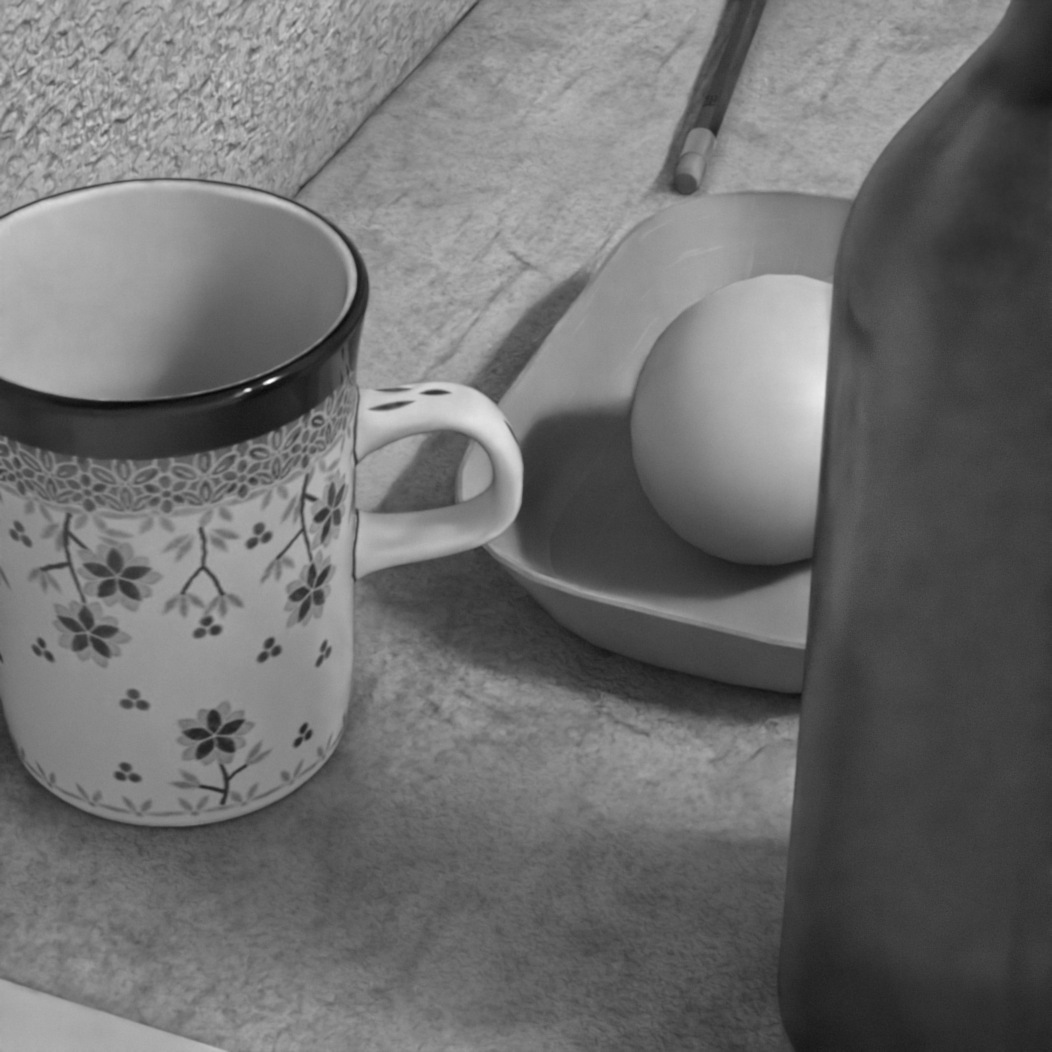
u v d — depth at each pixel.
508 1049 0.517
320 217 0.551
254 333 0.572
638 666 0.605
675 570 0.624
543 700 0.596
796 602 0.616
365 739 0.585
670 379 0.596
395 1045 0.518
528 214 0.752
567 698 0.596
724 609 0.613
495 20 0.841
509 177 0.767
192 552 0.522
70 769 0.558
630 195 0.760
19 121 0.620
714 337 0.595
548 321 0.710
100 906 0.546
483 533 0.561
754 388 0.587
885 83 0.812
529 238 0.742
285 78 0.744
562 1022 0.523
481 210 0.753
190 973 0.532
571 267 0.731
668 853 0.559
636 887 0.551
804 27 0.839
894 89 0.809
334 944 0.538
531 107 0.798
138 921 0.543
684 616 0.577
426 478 0.658
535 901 0.548
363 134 0.786
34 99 0.624
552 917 0.545
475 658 0.606
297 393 0.513
